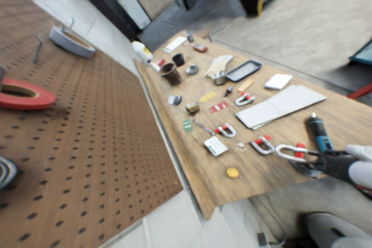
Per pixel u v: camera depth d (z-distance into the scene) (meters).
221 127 0.545
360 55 1.037
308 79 1.257
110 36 1.291
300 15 1.667
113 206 0.195
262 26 1.925
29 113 0.193
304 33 1.515
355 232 0.610
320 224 0.716
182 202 0.359
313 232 0.725
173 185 0.350
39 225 0.129
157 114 0.730
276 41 1.665
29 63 0.257
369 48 1.027
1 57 0.220
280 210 0.936
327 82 1.164
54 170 0.169
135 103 0.542
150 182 0.290
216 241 0.357
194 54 0.966
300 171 0.290
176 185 0.361
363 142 0.342
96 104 0.333
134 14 4.820
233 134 0.512
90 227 0.158
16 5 0.361
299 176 0.373
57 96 0.255
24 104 0.175
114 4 4.739
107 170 0.228
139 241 0.206
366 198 0.778
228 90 0.603
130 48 1.902
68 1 0.942
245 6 2.211
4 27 0.272
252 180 0.424
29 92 0.201
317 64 1.280
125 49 1.463
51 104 0.212
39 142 0.178
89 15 1.198
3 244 0.108
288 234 0.865
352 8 1.367
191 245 0.281
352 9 1.362
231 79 0.660
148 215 0.250
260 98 0.543
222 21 2.562
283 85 0.512
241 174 0.448
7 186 0.121
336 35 1.319
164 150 0.451
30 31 0.330
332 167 0.231
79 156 0.207
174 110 0.783
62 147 0.196
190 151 0.593
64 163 0.184
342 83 1.105
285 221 0.899
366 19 1.247
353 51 1.176
